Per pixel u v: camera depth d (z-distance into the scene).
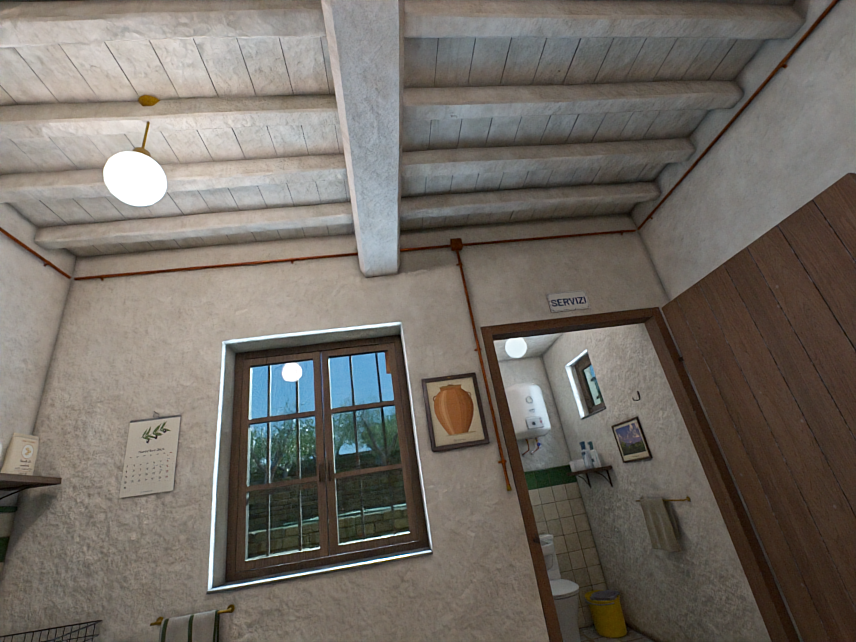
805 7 1.554
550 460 4.113
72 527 1.753
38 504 1.780
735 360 1.910
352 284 2.381
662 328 2.404
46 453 1.872
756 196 1.855
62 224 2.073
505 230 2.636
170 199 2.037
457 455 2.008
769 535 1.812
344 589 1.732
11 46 1.239
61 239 2.046
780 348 1.691
